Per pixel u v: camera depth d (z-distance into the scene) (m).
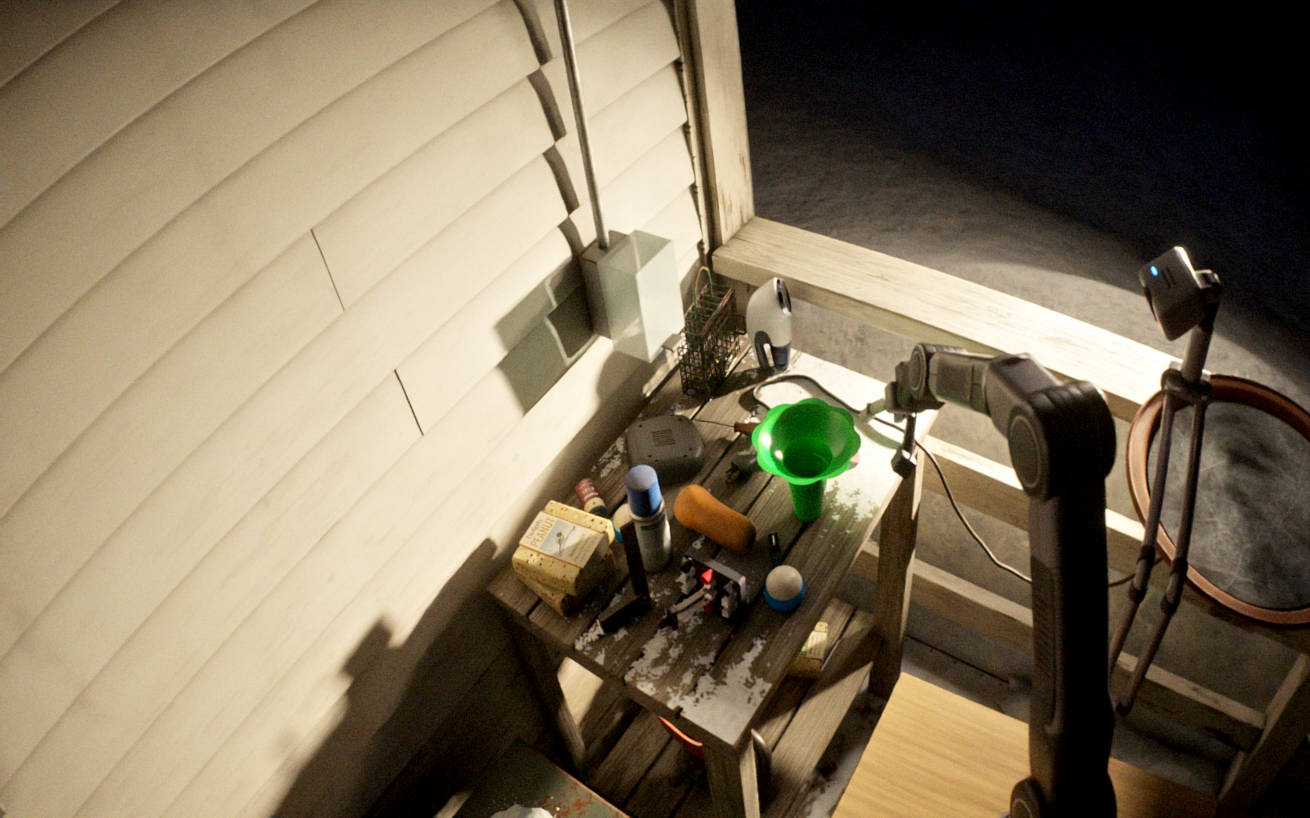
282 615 0.979
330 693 1.076
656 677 1.129
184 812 0.898
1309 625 0.744
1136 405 1.133
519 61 1.047
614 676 1.145
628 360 1.448
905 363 0.994
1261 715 1.330
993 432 1.789
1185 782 1.527
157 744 0.845
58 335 0.649
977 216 2.595
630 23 1.210
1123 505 1.595
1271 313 2.092
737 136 1.485
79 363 0.673
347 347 0.965
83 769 0.750
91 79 0.598
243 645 0.936
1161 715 1.484
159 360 0.760
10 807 0.664
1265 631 1.204
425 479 1.133
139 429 0.752
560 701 1.507
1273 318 2.070
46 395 0.647
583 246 1.271
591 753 1.737
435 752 1.304
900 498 1.499
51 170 0.588
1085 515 0.654
